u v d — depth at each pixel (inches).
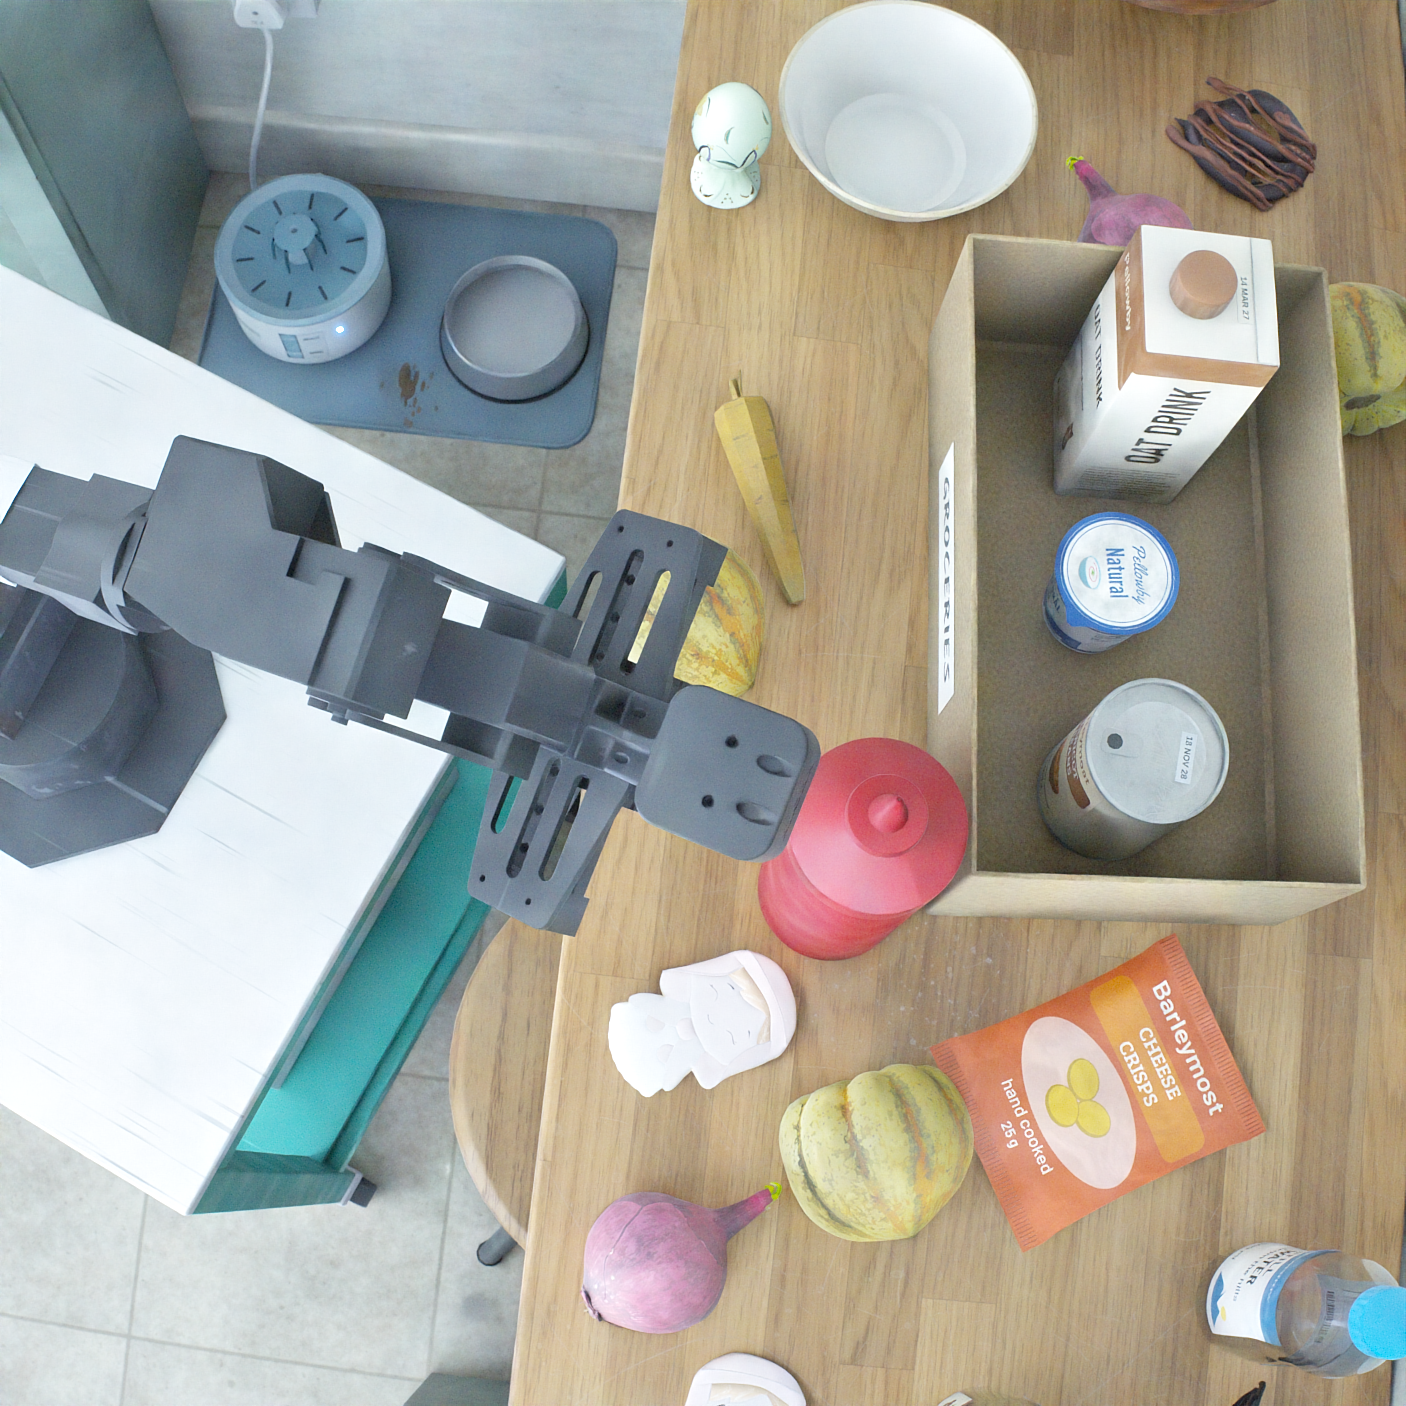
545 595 46.75
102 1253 70.65
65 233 64.37
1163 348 34.47
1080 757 36.43
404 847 46.20
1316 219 44.17
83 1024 43.35
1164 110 44.67
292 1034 44.03
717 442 41.81
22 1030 43.22
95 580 24.55
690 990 38.47
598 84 73.95
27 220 63.51
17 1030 43.21
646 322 42.46
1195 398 36.12
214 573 23.38
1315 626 38.13
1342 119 44.97
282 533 22.99
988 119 42.84
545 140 78.14
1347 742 36.04
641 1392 36.79
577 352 79.79
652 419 41.87
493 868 26.35
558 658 23.71
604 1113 38.14
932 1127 34.96
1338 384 40.04
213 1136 42.90
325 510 24.64
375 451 79.31
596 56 71.96
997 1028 38.66
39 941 43.77
